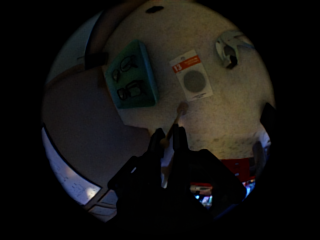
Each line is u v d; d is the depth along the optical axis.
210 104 0.114
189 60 0.091
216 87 0.091
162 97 0.165
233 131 0.101
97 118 0.306
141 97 0.194
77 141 0.177
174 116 0.177
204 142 0.347
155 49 0.105
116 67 0.176
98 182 0.199
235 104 0.079
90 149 0.241
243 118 0.073
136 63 0.140
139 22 0.058
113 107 0.399
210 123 0.133
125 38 0.102
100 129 0.319
